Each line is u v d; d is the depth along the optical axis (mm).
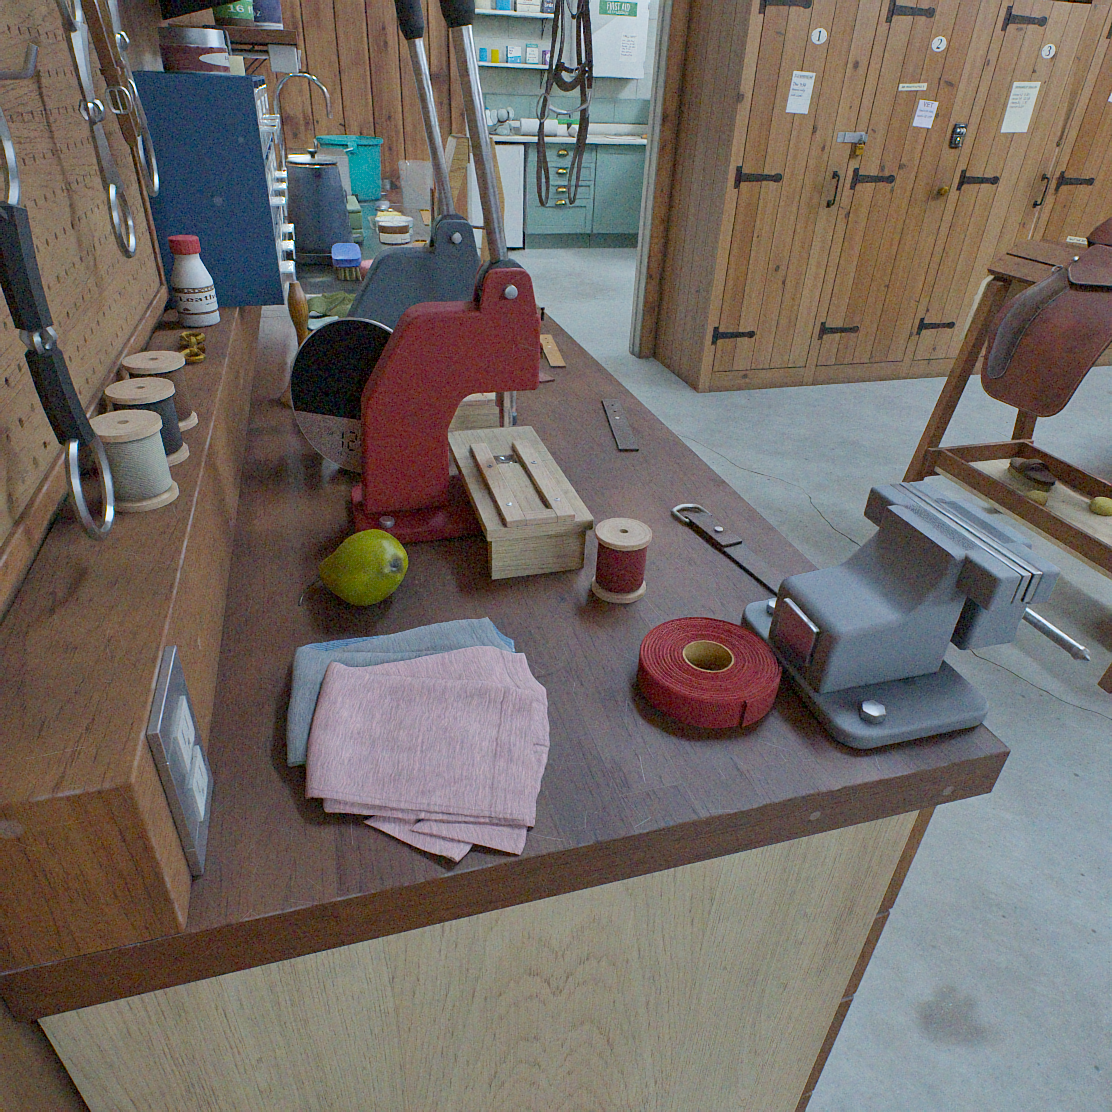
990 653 2132
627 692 590
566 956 547
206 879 441
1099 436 3569
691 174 3675
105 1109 489
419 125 3456
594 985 578
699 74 3495
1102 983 1341
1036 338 2115
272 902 430
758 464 3158
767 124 3291
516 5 6340
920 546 566
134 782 355
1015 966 1361
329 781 482
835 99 3317
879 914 657
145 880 385
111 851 370
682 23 3525
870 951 686
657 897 541
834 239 3648
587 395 1151
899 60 3308
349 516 809
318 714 513
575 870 481
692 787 512
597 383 1199
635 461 955
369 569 633
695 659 614
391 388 718
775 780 520
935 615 561
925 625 564
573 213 6887
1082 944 1402
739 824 505
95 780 353
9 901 368
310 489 858
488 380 741
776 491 2950
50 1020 433
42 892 371
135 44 1068
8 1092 399
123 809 359
